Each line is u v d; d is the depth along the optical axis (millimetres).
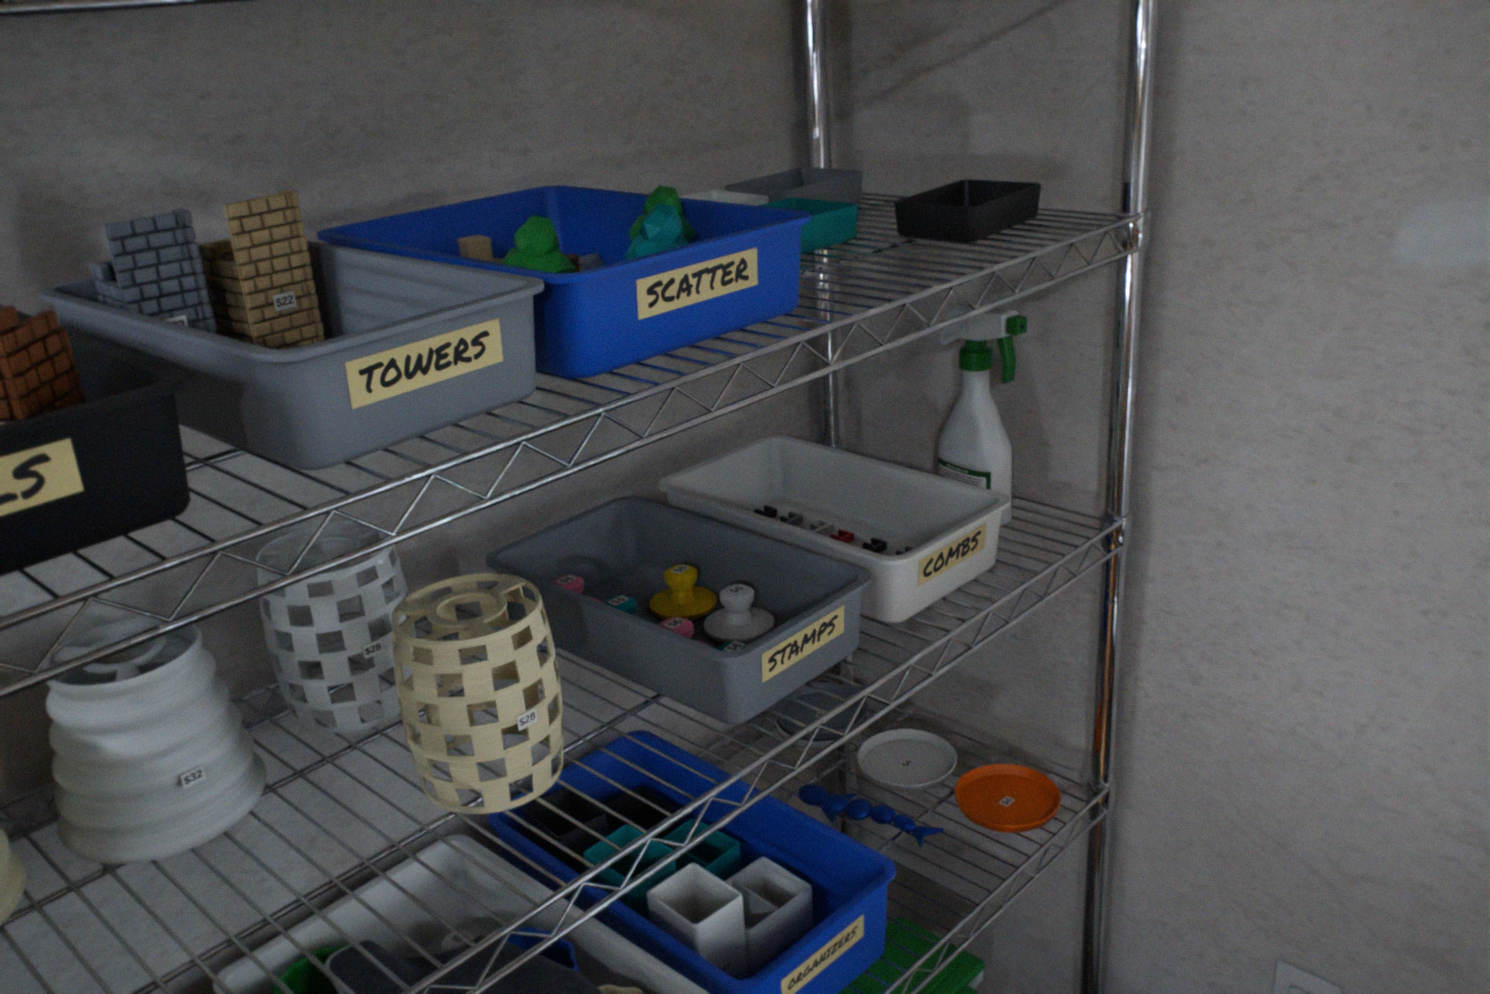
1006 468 1282
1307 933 1393
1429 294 1101
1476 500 1129
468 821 906
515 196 1080
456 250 1049
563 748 990
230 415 711
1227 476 1286
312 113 1029
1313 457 1218
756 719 1614
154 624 945
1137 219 1186
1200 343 1260
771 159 1424
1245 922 1446
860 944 1175
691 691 1008
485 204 1061
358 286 885
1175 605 1376
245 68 983
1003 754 1621
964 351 1261
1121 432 1277
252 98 992
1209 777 1416
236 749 932
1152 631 1407
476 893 1265
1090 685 1490
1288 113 1134
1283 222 1167
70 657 894
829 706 1601
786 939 1223
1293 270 1175
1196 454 1302
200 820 898
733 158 1381
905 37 1382
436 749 890
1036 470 1445
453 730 879
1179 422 1303
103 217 933
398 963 1125
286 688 1018
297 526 1103
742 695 982
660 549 1242
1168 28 1183
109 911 1057
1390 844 1292
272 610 988
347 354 671
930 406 1522
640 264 798
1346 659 1261
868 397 1583
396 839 1257
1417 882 1284
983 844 1698
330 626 982
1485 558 1139
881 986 1408
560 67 1192
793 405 1547
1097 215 1208
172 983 1115
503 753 892
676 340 849
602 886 857
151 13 925
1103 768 1431
